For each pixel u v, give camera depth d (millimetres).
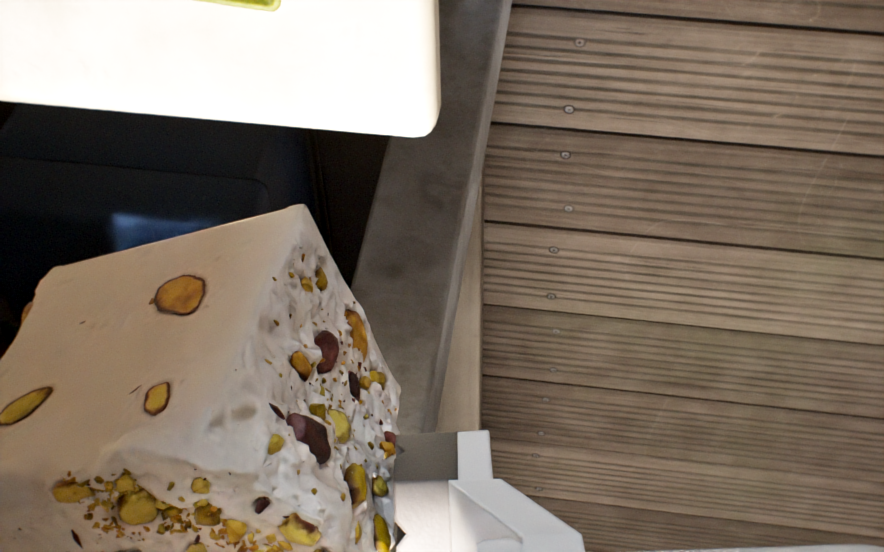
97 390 168
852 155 1175
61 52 491
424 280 595
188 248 192
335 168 911
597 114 1176
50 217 767
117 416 161
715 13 1065
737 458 1604
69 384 172
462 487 167
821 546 137
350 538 165
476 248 958
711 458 1613
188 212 762
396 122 494
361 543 169
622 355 1468
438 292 590
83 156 793
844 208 1225
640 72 1128
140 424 157
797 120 1145
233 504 154
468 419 1150
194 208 764
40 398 172
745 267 1313
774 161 1190
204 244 191
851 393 1460
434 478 170
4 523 160
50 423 166
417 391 551
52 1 471
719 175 1215
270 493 155
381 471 185
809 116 1139
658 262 1327
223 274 181
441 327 577
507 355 1502
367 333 202
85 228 769
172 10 465
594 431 1604
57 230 775
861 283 1306
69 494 153
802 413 1507
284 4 455
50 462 158
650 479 1677
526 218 1305
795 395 1479
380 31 459
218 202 766
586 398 1548
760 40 1081
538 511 159
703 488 1675
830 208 1228
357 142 886
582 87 1153
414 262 603
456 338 1054
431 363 562
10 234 785
